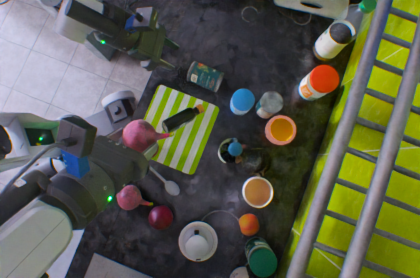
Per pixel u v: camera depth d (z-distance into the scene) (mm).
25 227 280
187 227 798
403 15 170
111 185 404
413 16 169
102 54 1608
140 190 826
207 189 826
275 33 890
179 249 803
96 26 507
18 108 1695
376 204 106
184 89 866
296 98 862
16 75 1723
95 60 1735
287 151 840
